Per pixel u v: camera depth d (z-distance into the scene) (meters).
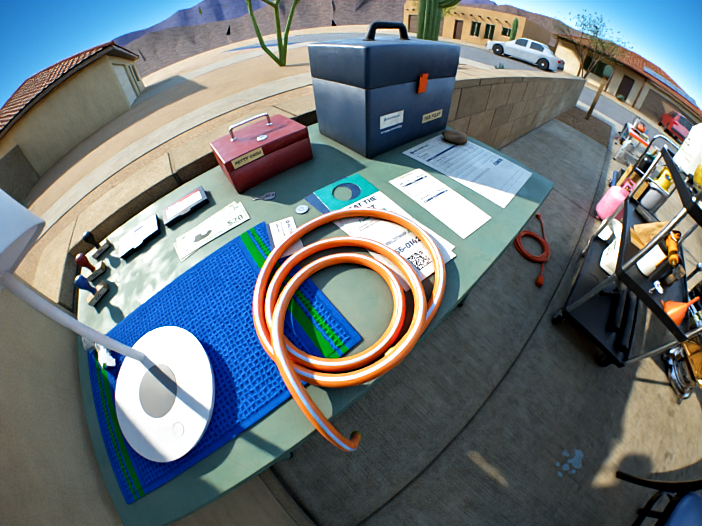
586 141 2.519
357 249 0.369
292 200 0.440
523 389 0.835
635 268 0.603
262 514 0.414
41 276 0.290
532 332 0.991
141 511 0.121
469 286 0.329
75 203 1.806
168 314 0.293
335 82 0.434
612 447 0.597
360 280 0.336
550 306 1.060
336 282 0.334
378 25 0.378
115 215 0.418
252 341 0.278
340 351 0.275
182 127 2.689
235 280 0.332
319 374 0.241
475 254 0.363
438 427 0.774
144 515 0.119
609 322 0.831
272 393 0.242
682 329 0.437
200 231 0.395
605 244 1.115
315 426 0.212
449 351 0.954
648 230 0.629
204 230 0.396
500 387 0.850
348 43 0.354
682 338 0.413
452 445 0.729
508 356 0.926
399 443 0.744
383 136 0.501
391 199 0.439
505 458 0.676
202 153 0.535
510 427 0.748
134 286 0.322
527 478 0.611
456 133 0.568
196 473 0.175
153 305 0.300
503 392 0.836
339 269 0.347
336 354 0.272
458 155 0.544
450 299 0.318
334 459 0.706
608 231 1.106
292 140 0.462
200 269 0.343
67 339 0.246
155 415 0.193
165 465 0.170
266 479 0.592
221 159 0.401
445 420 0.789
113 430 0.177
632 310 0.806
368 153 0.512
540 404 0.787
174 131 2.638
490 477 0.638
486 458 0.686
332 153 0.544
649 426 0.592
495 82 1.213
